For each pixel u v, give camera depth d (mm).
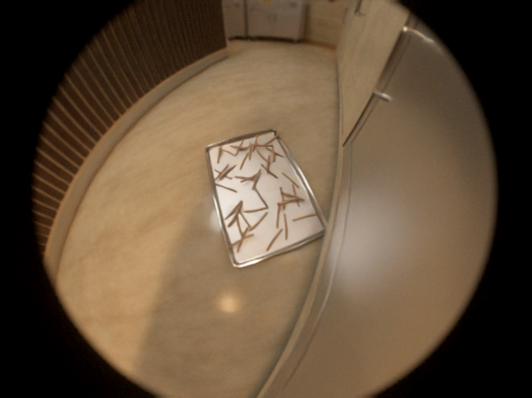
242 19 1491
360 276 159
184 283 365
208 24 740
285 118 683
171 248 411
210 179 501
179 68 814
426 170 98
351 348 92
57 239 289
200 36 771
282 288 371
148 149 603
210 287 366
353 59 449
